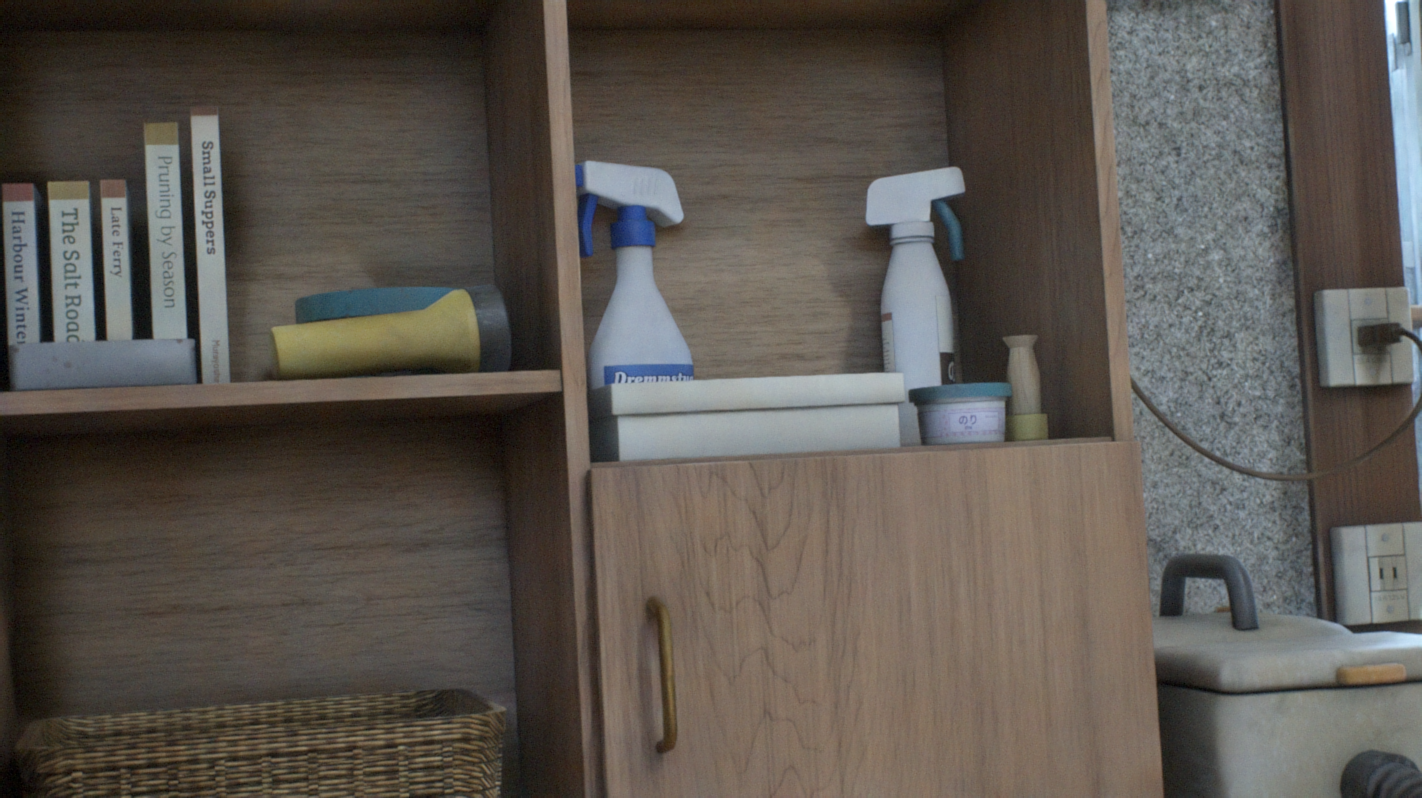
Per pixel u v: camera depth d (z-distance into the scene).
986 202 1.657
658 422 1.387
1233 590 1.588
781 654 1.368
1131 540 1.428
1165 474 1.803
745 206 1.693
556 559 1.416
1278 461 1.828
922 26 1.726
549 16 1.374
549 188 1.381
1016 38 1.584
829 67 1.716
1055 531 1.416
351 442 1.610
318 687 1.593
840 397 1.417
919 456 1.397
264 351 1.599
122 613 1.564
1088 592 1.419
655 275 1.672
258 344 1.598
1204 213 1.826
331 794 1.341
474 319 1.391
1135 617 1.426
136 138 1.587
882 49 1.727
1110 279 1.454
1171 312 1.813
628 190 1.587
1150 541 1.796
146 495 1.573
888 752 1.380
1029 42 1.561
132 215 1.550
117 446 1.570
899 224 1.635
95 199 1.577
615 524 1.348
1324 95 1.846
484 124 1.648
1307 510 1.832
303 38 1.620
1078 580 1.418
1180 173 1.823
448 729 1.355
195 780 1.320
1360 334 1.811
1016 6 1.582
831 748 1.372
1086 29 1.463
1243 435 1.822
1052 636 1.411
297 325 1.375
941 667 1.392
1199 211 1.825
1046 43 1.531
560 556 1.400
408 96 1.636
